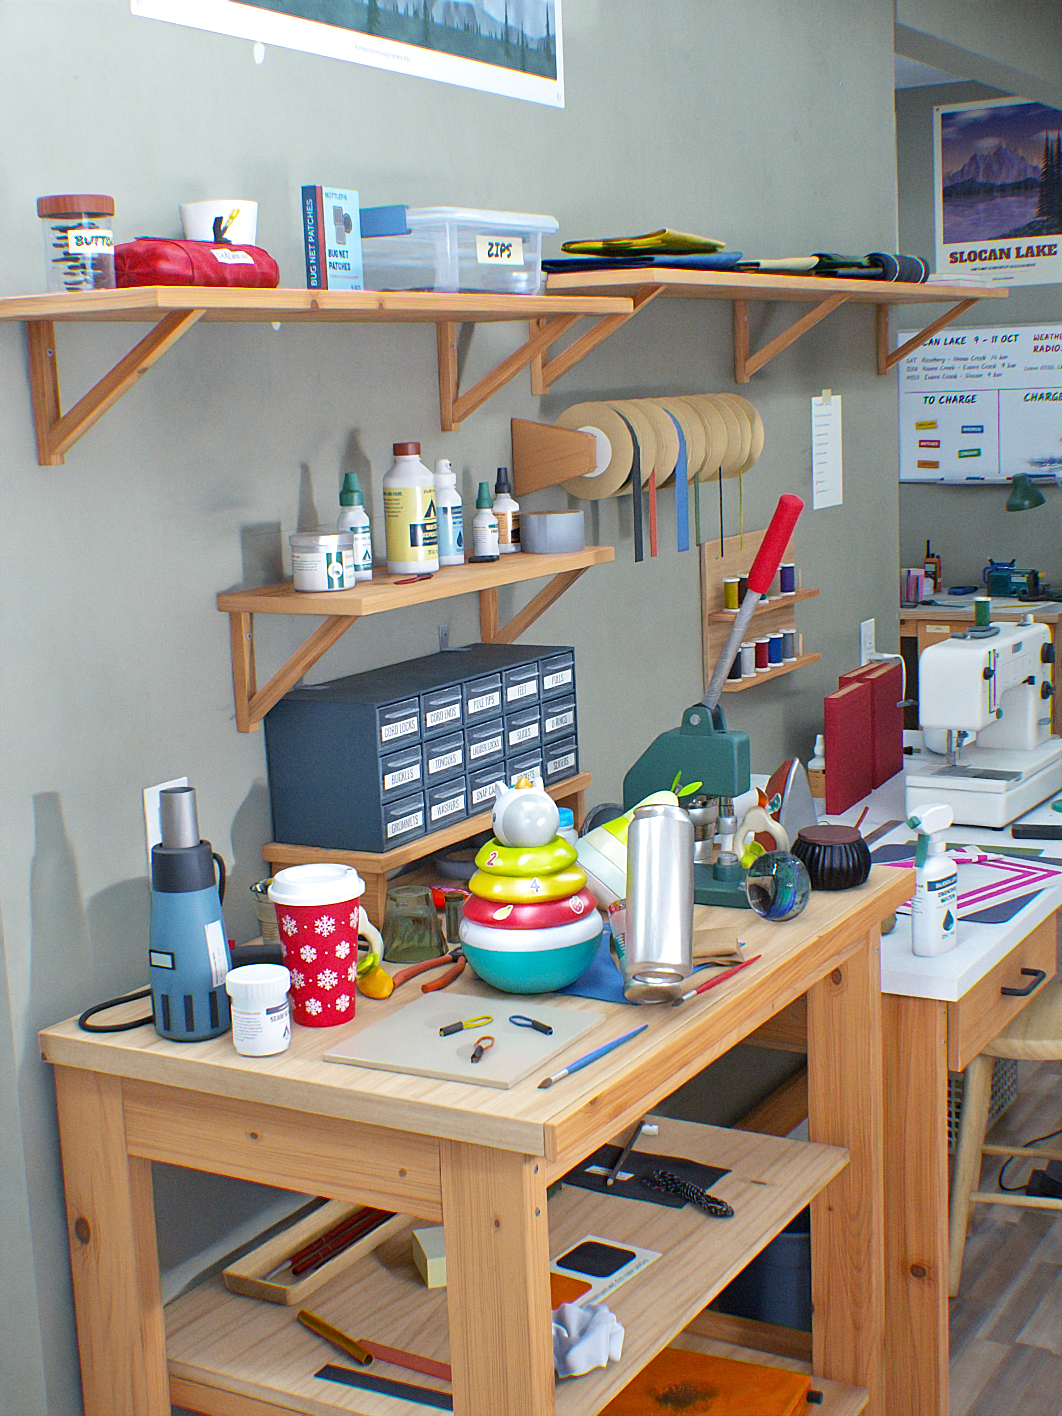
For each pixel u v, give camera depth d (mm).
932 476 6702
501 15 2632
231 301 1802
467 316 2338
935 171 6530
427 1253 2152
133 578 2057
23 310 1796
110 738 2039
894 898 2361
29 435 1916
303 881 1932
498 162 2646
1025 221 6407
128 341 2032
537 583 2795
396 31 2421
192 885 1874
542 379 2739
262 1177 1850
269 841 2283
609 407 2708
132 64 2016
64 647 1973
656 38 3030
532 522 2507
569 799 2604
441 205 2530
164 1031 1896
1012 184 6408
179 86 2081
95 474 2000
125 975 2077
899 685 3692
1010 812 3225
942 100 6480
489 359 2652
